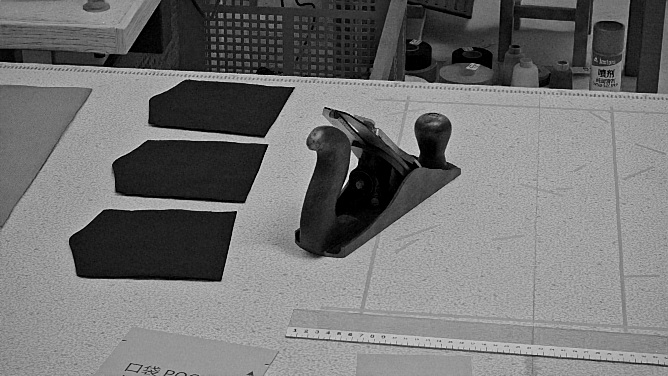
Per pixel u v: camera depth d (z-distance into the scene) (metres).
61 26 2.294
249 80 2.007
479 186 1.744
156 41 2.642
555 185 1.746
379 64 2.681
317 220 1.579
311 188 1.581
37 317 1.500
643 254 1.608
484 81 3.438
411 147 1.832
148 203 1.707
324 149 1.560
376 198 1.686
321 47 3.187
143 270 1.569
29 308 1.514
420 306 1.518
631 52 3.619
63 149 1.827
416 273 1.574
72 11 2.342
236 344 1.456
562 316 1.502
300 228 1.590
